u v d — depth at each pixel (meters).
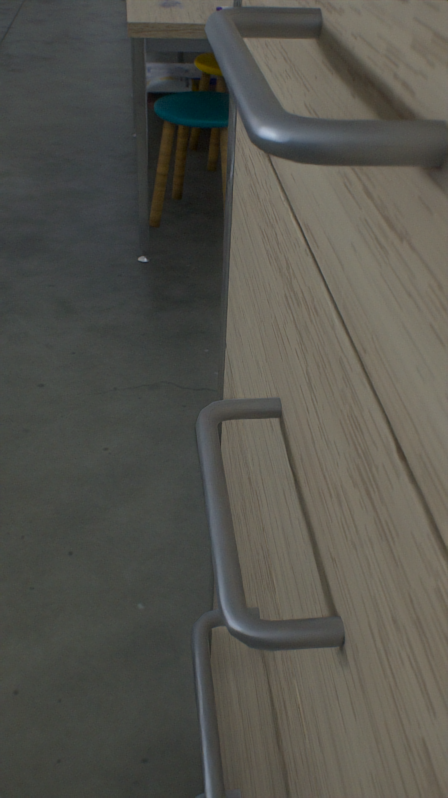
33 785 0.858
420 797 0.193
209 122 1.870
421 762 0.192
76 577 1.098
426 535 0.184
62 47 3.702
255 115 0.170
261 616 0.447
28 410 1.405
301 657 0.336
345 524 0.257
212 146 2.391
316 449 0.295
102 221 2.091
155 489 1.251
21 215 2.101
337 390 0.261
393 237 0.200
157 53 3.681
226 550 0.288
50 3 4.596
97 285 1.798
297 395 0.327
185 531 1.179
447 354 0.168
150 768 0.879
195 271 1.875
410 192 0.187
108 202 2.198
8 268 1.849
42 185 2.281
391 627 0.212
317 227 0.282
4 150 2.511
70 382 1.481
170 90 2.654
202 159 2.517
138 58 1.629
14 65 3.392
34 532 1.164
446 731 0.175
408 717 0.200
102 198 2.220
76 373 1.506
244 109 0.178
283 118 0.165
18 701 0.940
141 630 1.030
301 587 0.331
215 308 1.734
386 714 0.219
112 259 1.909
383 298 0.210
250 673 0.503
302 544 0.326
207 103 1.974
